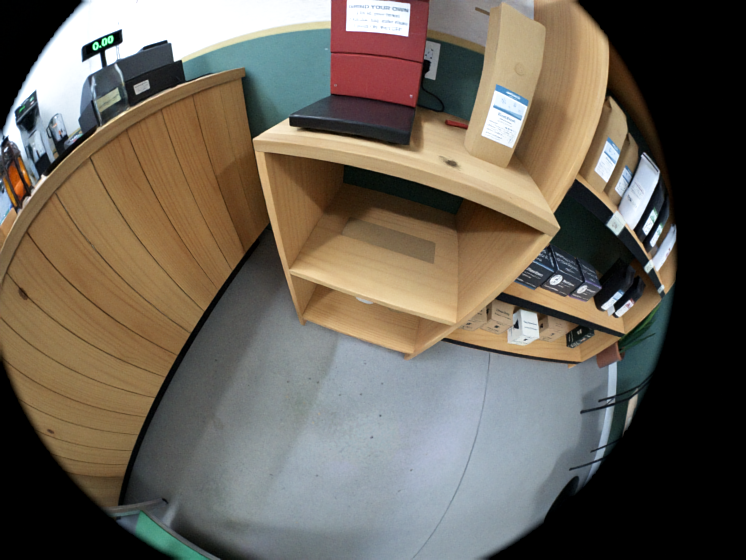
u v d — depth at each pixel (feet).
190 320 2.436
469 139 0.950
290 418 2.133
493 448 1.505
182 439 1.667
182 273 2.172
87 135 0.692
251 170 2.901
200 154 1.936
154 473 1.064
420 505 1.138
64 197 0.645
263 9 1.249
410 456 1.727
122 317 1.378
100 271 1.110
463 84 1.341
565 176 0.665
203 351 2.619
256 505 1.182
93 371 0.918
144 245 1.577
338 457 1.792
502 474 1.097
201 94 1.582
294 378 2.493
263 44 1.618
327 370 2.578
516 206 0.695
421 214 2.350
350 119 0.897
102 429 0.738
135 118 1.012
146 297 1.686
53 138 1.579
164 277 1.907
